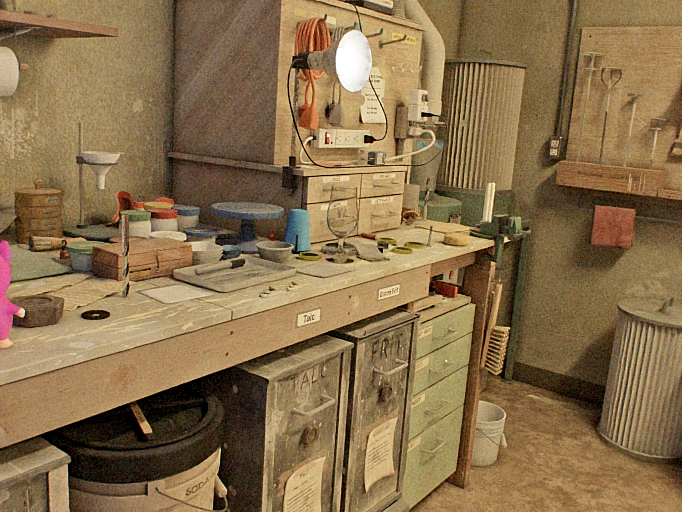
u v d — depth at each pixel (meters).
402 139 2.205
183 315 1.102
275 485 1.336
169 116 1.967
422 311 1.990
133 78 1.844
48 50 1.632
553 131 3.071
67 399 0.920
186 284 1.288
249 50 1.757
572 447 2.679
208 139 1.896
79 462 1.017
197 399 1.214
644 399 2.589
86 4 1.690
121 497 1.034
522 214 3.215
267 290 1.271
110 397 0.979
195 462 1.084
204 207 1.943
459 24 3.272
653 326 2.542
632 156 2.861
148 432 1.078
